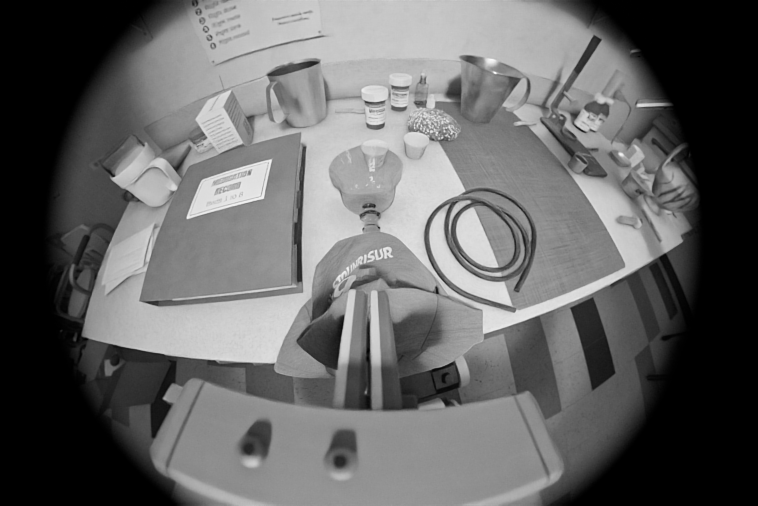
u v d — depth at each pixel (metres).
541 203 0.283
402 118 0.406
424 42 0.365
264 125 0.427
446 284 0.225
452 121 0.343
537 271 0.228
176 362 0.887
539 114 0.459
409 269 0.169
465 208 0.272
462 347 0.184
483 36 0.339
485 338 0.966
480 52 0.380
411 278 0.161
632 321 0.859
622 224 0.262
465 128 0.385
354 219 0.277
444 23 0.319
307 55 0.366
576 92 0.425
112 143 0.353
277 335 0.206
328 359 0.126
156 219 0.302
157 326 0.202
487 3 0.262
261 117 0.453
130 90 0.266
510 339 0.948
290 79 0.295
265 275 0.202
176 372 0.856
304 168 0.330
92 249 0.575
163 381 0.813
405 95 0.386
